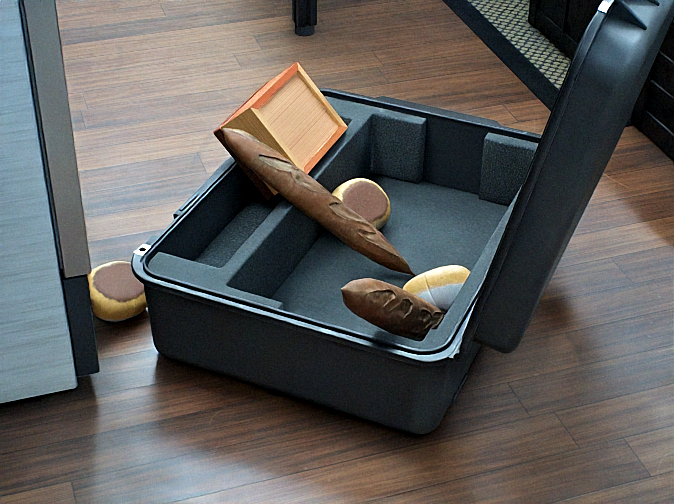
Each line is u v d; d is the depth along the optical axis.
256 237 1.541
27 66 1.225
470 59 2.282
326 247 1.713
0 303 1.374
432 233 1.744
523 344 1.595
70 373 1.465
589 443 1.445
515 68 2.252
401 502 1.365
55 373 1.458
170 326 1.503
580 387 1.527
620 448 1.438
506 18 2.423
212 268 1.485
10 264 1.349
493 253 1.518
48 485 1.379
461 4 2.486
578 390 1.522
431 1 2.499
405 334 1.425
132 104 2.123
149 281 1.455
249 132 1.636
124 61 2.259
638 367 1.560
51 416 1.473
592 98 1.091
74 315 1.423
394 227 1.756
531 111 2.118
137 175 1.930
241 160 1.572
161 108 2.112
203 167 1.952
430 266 1.678
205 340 1.490
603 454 1.430
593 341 1.602
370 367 1.395
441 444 1.441
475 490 1.381
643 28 1.108
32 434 1.447
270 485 1.384
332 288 1.634
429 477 1.397
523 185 1.168
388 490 1.380
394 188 1.842
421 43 2.336
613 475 1.402
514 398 1.509
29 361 1.435
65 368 1.458
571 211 1.173
